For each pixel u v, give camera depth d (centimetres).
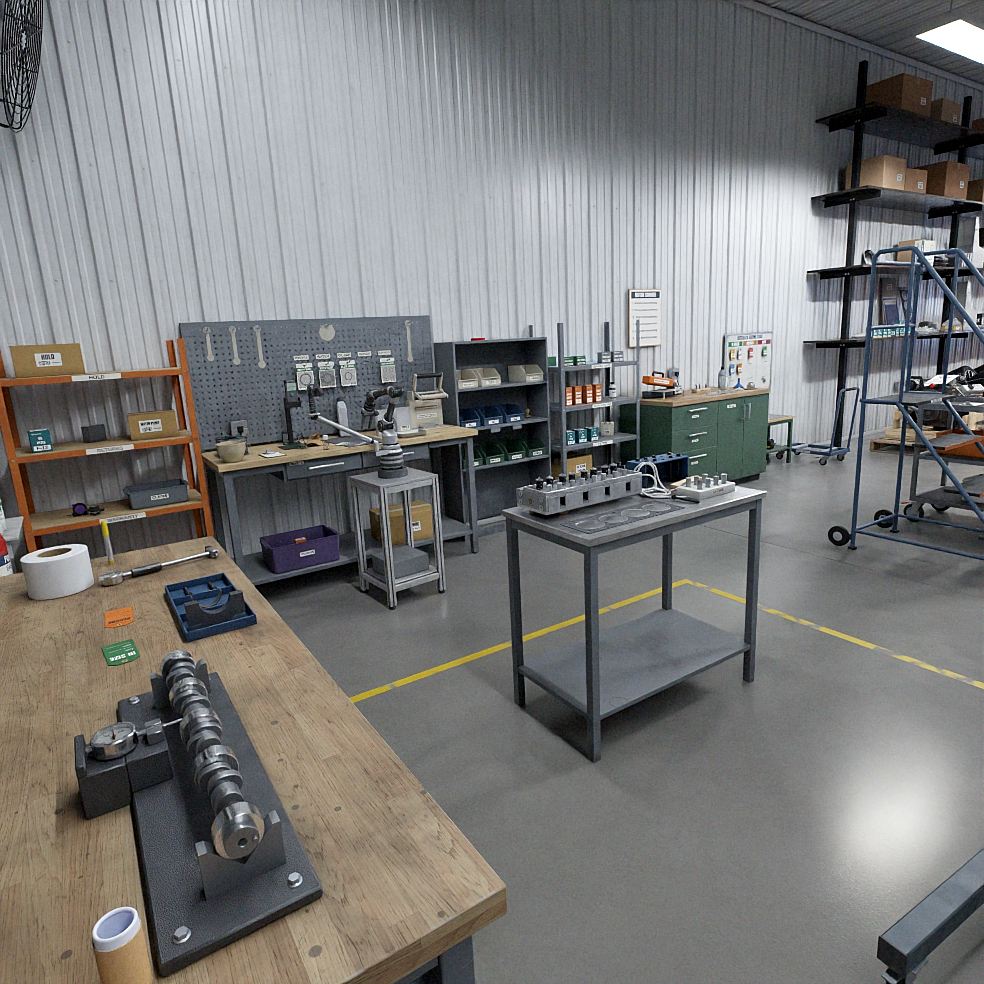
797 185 693.9
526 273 522.4
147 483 381.6
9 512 359.5
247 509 431.5
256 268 411.0
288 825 83.3
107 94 354.9
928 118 696.8
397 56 438.7
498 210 500.0
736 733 245.3
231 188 395.0
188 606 144.8
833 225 738.4
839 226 747.5
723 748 237.0
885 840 191.5
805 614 341.6
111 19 349.5
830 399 793.4
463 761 237.4
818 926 165.5
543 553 458.4
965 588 363.3
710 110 606.2
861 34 701.0
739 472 613.9
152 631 147.9
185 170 379.7
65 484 373.4
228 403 409.9
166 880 75.7
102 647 140.7
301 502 450.9
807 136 688.9
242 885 74.4
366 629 351.4
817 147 702.2
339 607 382.8
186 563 194.5
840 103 710.6
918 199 739.4
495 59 478.5
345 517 471.3
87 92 350.0
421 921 70.4
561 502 242.9
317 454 386.4
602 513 242.0
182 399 400.0
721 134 618.1
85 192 355.4
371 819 85.9
